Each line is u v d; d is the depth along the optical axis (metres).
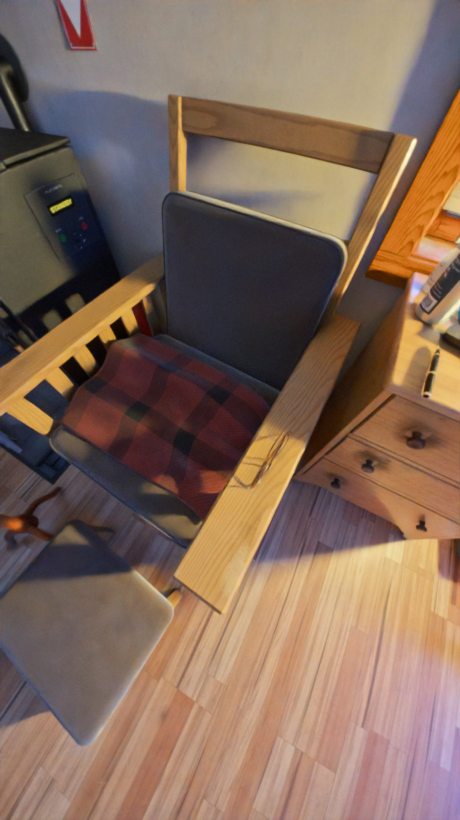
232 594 0.377
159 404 0.673
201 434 0.587
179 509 0.593
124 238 0.998
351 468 0.729
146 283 0.759
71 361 1.054
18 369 0.580
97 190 0.876
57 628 0.570
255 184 0.633
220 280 0.660
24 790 0.599
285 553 0.923
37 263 0.774
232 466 0.564
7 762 0.625
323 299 0.576
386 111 0.433
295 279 0.566
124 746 0.657
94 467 0.642
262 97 0.497
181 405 0.639
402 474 0.618
